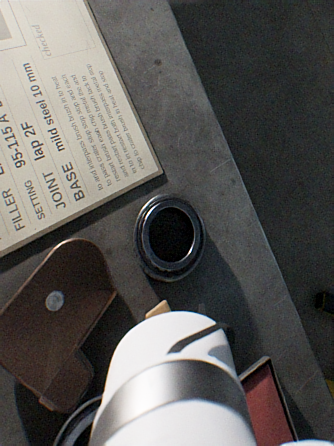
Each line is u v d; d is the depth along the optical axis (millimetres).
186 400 122
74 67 359
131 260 326
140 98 386
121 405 125
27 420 254
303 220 1369
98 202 327
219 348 176
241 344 348
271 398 330
